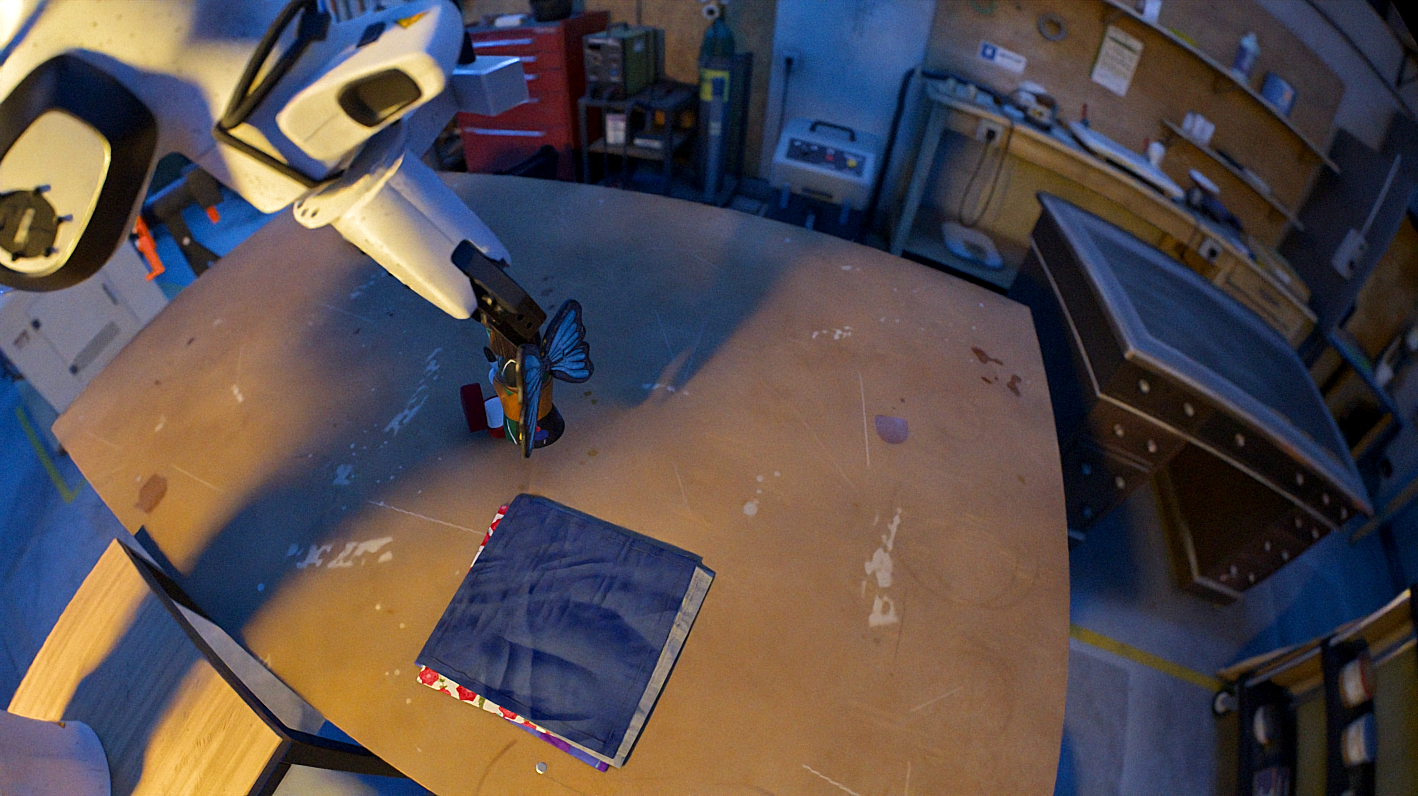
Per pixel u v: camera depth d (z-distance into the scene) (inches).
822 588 16.15
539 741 13.91
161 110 4.50
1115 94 41.37
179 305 30.00
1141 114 40.51
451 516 18.44
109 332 64.90
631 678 14.71
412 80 5.82
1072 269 35.96
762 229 29.17
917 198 61.79
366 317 25.90
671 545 17.39
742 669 14.84
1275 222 32.14
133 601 15.46
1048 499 17.37
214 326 27.45
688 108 84.45
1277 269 29.73
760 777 12.94
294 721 42.26
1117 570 45.26
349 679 15.02
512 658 15.20
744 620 15.73
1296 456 19.68
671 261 27.14
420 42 5.51
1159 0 22.49
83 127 3.58
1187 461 43.57
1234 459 25.73
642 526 17.86
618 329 23.87
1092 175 43.33
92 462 21.47
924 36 54.03
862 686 14.17
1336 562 35.16
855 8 55.79
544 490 18.90
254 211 115.19
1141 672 37.65
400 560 17.48
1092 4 32.80
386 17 5.96
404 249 8.69
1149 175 37.65
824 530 17.37
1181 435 28.12
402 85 5.85
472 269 9.96
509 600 16.30
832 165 61.80
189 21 3.67
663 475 19.03
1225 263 36.24
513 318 12.62
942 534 16.92
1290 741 21.09
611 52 63.55
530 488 18.98
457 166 113.26
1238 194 35.55
